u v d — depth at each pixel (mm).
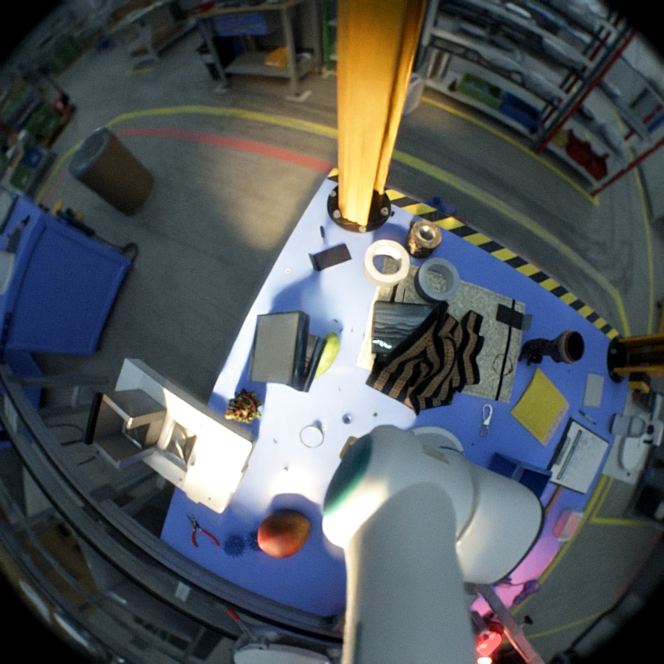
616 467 615
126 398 511
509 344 664
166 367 1490
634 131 914
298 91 1762
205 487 569
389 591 152
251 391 663
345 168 498
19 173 1428
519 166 1669
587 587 1024
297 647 375
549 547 551
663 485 881
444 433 622
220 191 1655
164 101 1878
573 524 530
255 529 604
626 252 1560
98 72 2288
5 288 644
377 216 708
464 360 649
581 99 933
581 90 867
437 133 1709
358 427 647
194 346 1506
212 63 1652
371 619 130
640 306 1483
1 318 634
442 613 117
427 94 1789
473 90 1538
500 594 527
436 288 689
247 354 677
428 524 229
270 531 505
